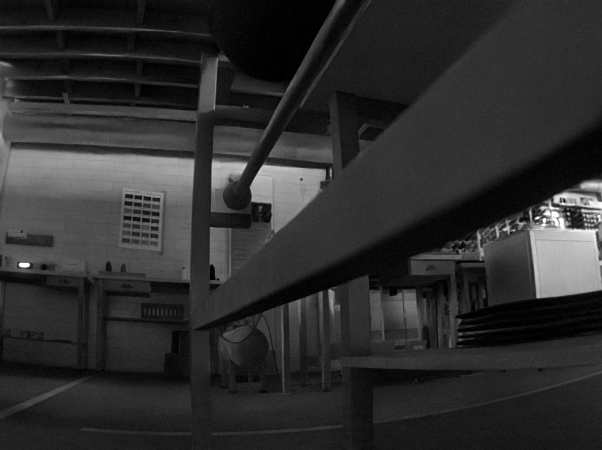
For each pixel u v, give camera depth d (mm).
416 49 924
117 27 3143
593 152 84
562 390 1463
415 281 3081
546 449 751
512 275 2576
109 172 4537
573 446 719
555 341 587
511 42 97
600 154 85
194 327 890
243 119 1094
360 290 967
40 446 870
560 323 637
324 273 223
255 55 965
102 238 4340
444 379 2651
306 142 4791
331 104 1118
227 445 1099
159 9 3257
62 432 1066
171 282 3954
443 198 126
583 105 76
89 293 4159
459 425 1177
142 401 1937
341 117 1075
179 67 4021
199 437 868
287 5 799
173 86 4368
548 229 2507
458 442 969
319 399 2134
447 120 125
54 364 3866
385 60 969
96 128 4229
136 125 4347
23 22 2946
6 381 2068
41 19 2993
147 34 3546
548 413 1106
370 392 910
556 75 83
